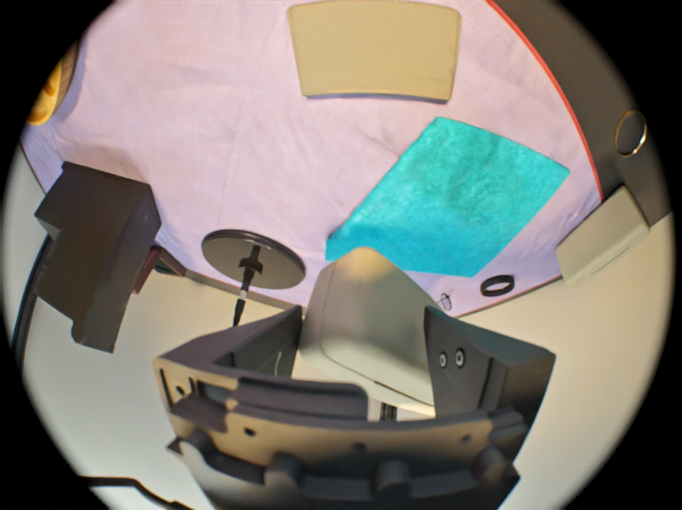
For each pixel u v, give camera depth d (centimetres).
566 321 30.9
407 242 31.4
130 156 20.9
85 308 15.6
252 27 10.7
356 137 19.2
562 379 26.9
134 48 9.5
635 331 15.1
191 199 28.2
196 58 12.2
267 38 11.6
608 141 10.6
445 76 12.1
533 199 20.5
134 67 11.2
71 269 16.0
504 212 23.4
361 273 12.2
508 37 8.3
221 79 14.4
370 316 10.5
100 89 11.7
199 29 10.0
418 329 12.4
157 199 28.5
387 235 30.6
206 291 57.4
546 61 8.4
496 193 21.4
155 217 30.2
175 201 28.7
